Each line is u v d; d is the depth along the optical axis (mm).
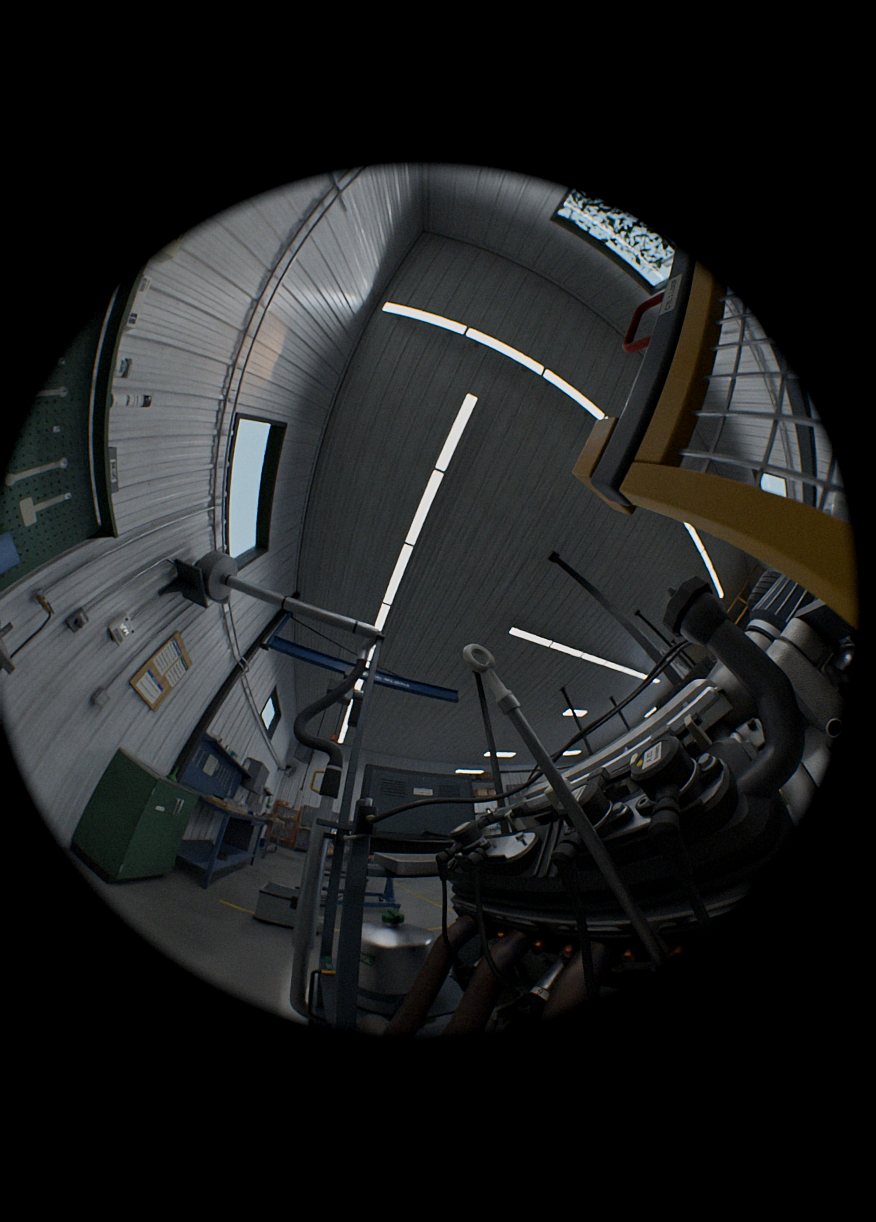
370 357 1993
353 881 243
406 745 7751
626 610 4219
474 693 5721
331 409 2377
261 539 2387
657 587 3840
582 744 9001
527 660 4998
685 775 65
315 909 328
